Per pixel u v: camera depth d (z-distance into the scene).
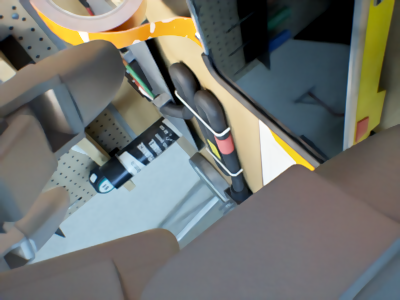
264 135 0.437
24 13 0.723
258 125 0.436
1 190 0.112
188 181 1.663
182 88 0.524
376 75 0.182
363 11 0.137
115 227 1.514
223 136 0.557
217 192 1.046
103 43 0.155
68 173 1.085
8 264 0.220
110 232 1.515
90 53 0.148
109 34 0.356
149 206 1.582
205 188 1.830
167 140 0.941
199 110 0.533
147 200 1.537
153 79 0.672
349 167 0.052
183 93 0.563
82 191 1.181
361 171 0.051
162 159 1.406
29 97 0.130
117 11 0.355
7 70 0.657
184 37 0.449
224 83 0.309
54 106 0.141
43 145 0.127
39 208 0.217
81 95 0.142
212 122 0.522
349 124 0.193
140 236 0.051
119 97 0.999
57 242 1.325
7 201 0.114
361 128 0.208
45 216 0.216
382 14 0.149
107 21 0.353
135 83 0.715
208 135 0.608
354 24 0.142
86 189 1.187
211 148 0.682
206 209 1.650
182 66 0.514
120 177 0.921
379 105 0.208
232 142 0.594
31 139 0.121
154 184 1.489
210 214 2.103
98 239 1.490
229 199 0.814
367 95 0.187
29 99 0.130
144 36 0.394
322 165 0.055
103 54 0.151
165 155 1.401
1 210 0.116
